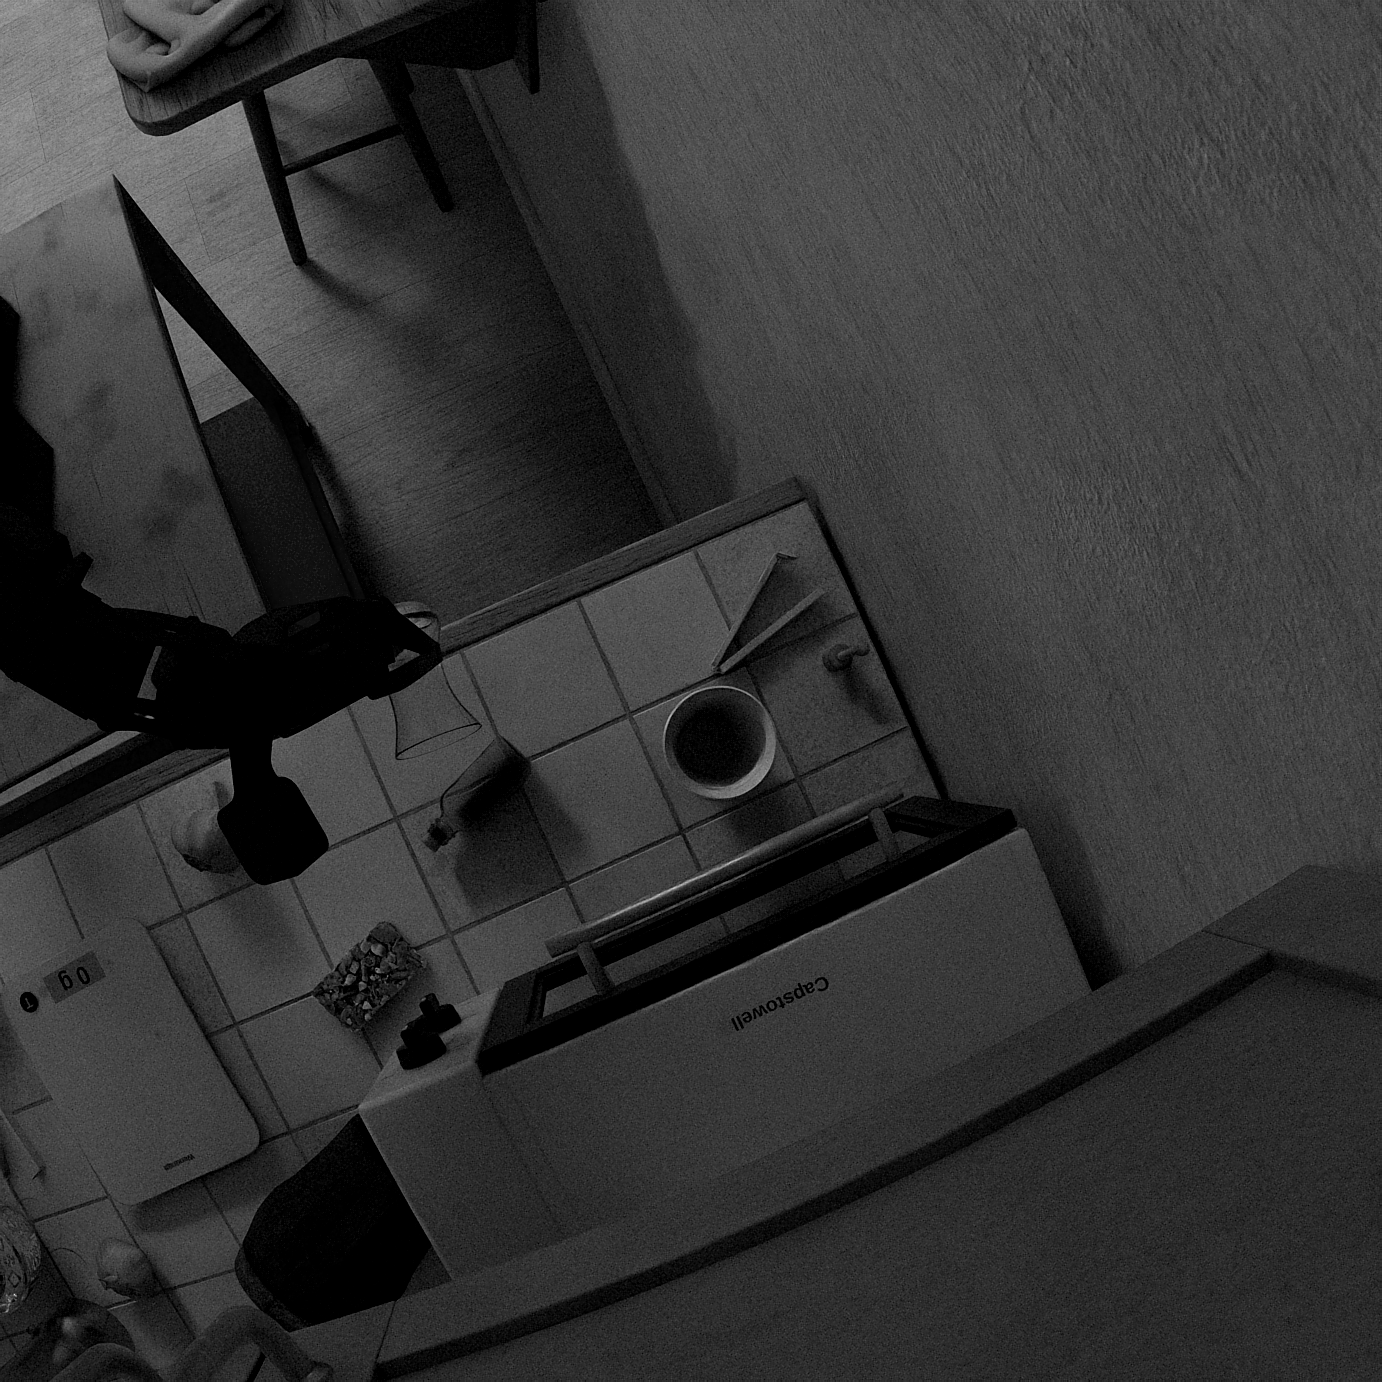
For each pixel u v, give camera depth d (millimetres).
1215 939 420
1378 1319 186
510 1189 697
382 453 1858
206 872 935
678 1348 312
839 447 886
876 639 1022
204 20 924
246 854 617
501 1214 696
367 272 1870
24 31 1828
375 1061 940
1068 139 417
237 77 952
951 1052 727
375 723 955
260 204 1858
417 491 1860
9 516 531
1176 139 355
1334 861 453
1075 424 526
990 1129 372
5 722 905
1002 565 685
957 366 621
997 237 512
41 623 528
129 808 931
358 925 945
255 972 934
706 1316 326
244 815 604
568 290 1807
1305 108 287
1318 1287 207
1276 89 294
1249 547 431
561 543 1877
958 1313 272
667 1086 710
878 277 666
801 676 988
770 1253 353
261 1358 383
